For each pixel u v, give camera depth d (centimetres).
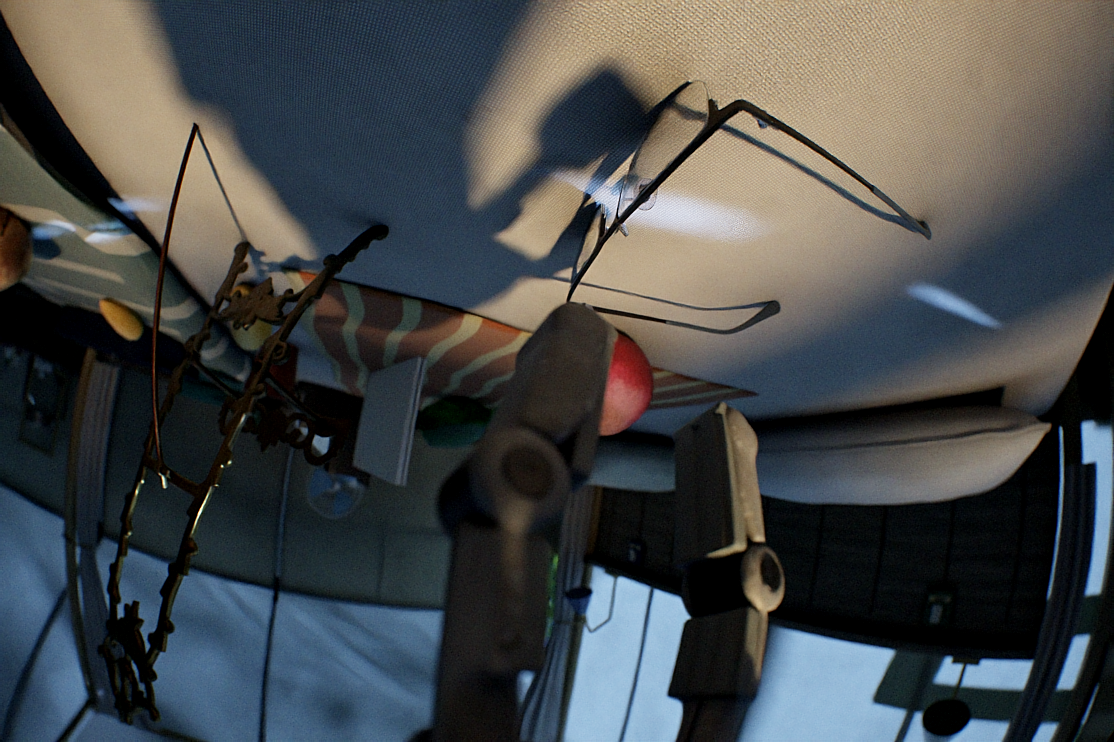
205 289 33.1
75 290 36.7
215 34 7.6
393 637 209.0
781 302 22.6
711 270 20.8
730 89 9.9
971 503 47.1
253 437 213.4
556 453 5.1
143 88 8.6
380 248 23.3
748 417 60.1
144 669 7.9
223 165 14.8
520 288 26.8
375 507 243.5
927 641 43.0
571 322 6.8
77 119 8.4
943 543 50.1
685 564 6.8
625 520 142.4
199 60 8.4
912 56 6.0
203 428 196.3
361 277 27.7
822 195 13.1
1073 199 5.7
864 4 5.4
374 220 20.2
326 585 216.1
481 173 15.9
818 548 76.8
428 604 245.5
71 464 66.3
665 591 110.5
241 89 10.4
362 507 239.6
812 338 26.8
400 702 162.3
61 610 76.7
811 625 67.6
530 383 5.9
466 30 9.1
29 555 80.0
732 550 6.1
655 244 19.4
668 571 117.1
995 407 27.6
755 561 5.9
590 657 147.9
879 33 5.9
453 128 13.4
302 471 225.1
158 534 165.2
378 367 58.4
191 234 21.7
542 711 127.1
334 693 150.1
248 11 7.1
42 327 130.5
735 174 13.5
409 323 36.1
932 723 26.5
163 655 107.6
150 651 8.5
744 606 5.4
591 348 6.7
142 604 124.9
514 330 34.3
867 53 6.7
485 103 12.1
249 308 18.5
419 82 11.2
